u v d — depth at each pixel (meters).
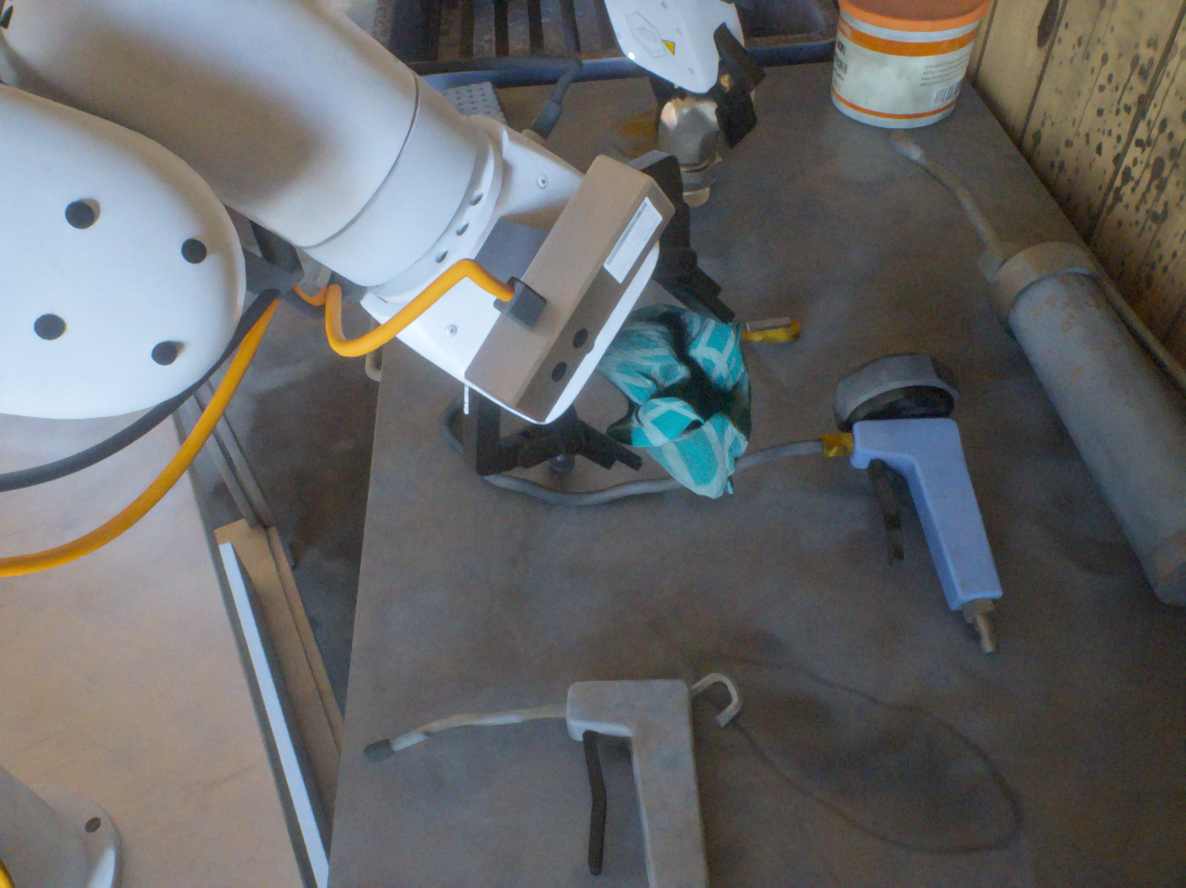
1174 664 0.520
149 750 0.582
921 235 0.790
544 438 0.435
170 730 0.590
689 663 0.533
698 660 0.534
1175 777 0.479
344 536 1.714
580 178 0.376
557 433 0.431
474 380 0.323
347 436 1.881
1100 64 0.785
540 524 0.604
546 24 1.442
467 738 0.509
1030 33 0.893
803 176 0.856
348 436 1.881
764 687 0.521
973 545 0.545
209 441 1.392
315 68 0.287
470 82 1.047
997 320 0.715
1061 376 0.611
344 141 0.298
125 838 0.546
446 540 0.598
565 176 0.371
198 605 0.651
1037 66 0.886
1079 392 0.595
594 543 0.592
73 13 0.249
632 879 0.457
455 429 0.663
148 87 0.266
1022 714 0.504
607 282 0.321
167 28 0.258
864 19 0.842
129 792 0.564
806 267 0.768
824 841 0.465
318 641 1.569
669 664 0.533
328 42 0.291
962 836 0.464
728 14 0.659
